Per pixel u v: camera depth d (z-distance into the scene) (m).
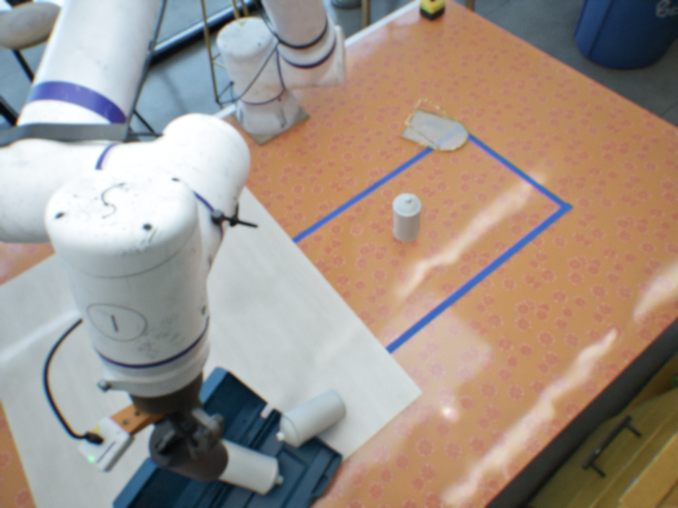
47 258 1.283
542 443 0.937
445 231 1.216
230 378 0.910
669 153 1.280
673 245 1.136
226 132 0.483
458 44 1.599
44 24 1.988
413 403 0.999
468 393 1.000
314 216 1.279
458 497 0.902
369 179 1.329
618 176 1.256
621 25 2.385
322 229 1.254
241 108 1.416
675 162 1.262
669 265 1.110
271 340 1.100
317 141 1.424
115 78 0.516
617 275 1.109
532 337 1.050
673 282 1.088
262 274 1.195
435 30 1.650
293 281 1.176
